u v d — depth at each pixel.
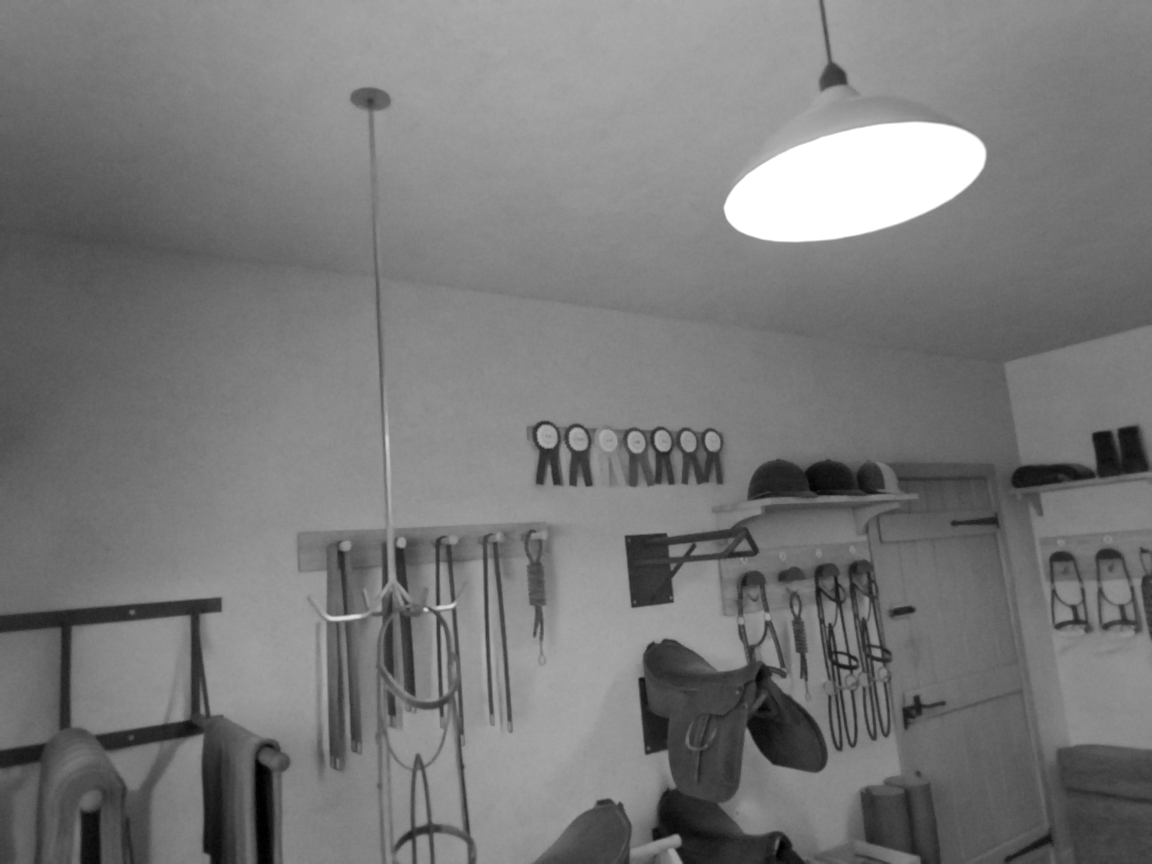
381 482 2.489
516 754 2.573
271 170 1.900
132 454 2.123
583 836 2.188
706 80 1.691
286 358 2.396
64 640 1.923
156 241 2.218
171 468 2.169
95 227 2.107
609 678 2.820
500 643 2.613
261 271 2.402
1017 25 1.597
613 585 2.902
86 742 1.513
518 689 2.619
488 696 2.480
